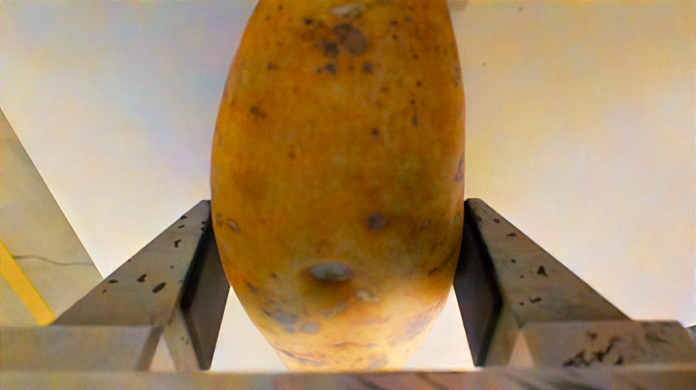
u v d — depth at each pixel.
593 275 0.154
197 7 0.099
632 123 0.125
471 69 0.113
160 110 0.110
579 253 0.148
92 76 0.105
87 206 0.121
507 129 0.122
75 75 0.104
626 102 0.122
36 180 1.034
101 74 0.104
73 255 1.148
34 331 0.070
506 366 0.081
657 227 0.146
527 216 0.138
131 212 0.124
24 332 0.070
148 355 0.068
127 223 0.125
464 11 0.106
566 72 0.116
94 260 0.132
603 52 0.114
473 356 0.095
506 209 0.136
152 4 0.098
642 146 0.130
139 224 0.126
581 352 0.067
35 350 0.067
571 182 0.133
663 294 0.163
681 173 0.136
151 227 0.127
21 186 1.038
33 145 0.112
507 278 0.085
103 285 0.083
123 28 0.100
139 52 0.103
